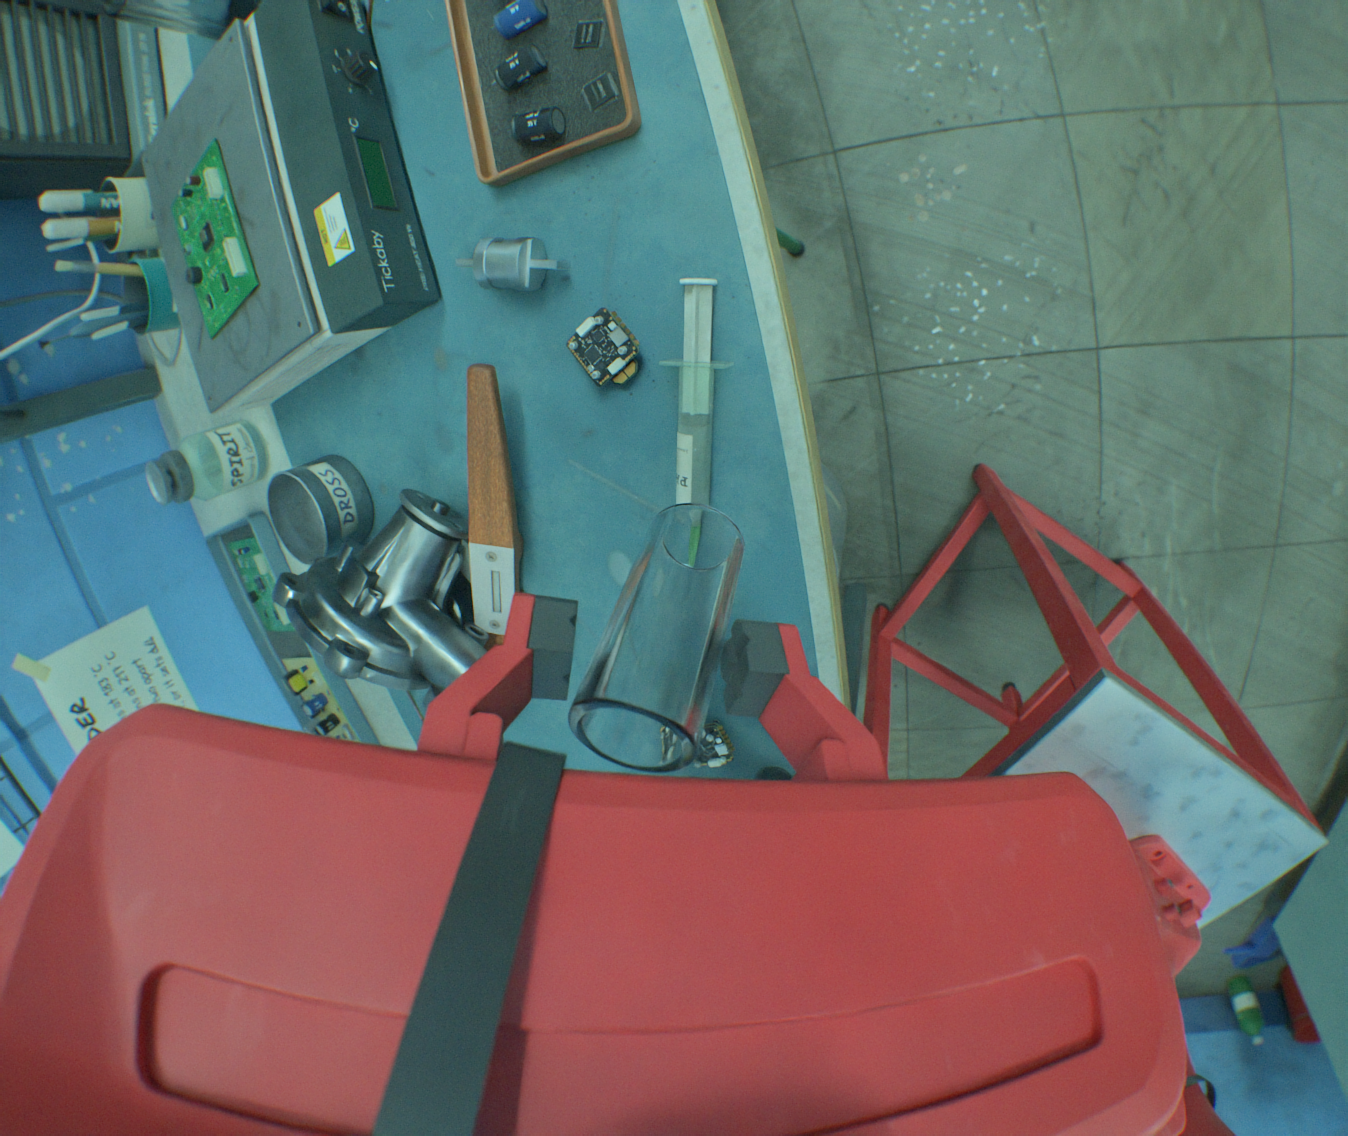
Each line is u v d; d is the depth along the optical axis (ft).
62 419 1.207
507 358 1.017
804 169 2.687
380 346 1.109
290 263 0.833
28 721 1.145
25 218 1.062
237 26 0.642
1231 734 1.561
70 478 1.329
